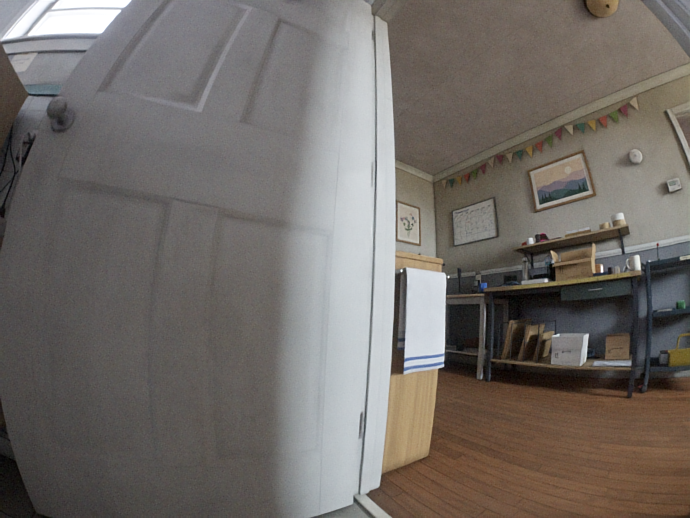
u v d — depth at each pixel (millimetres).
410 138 2740
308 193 634
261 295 539
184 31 483
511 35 1250
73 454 233
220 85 535
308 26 721
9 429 144
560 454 628
